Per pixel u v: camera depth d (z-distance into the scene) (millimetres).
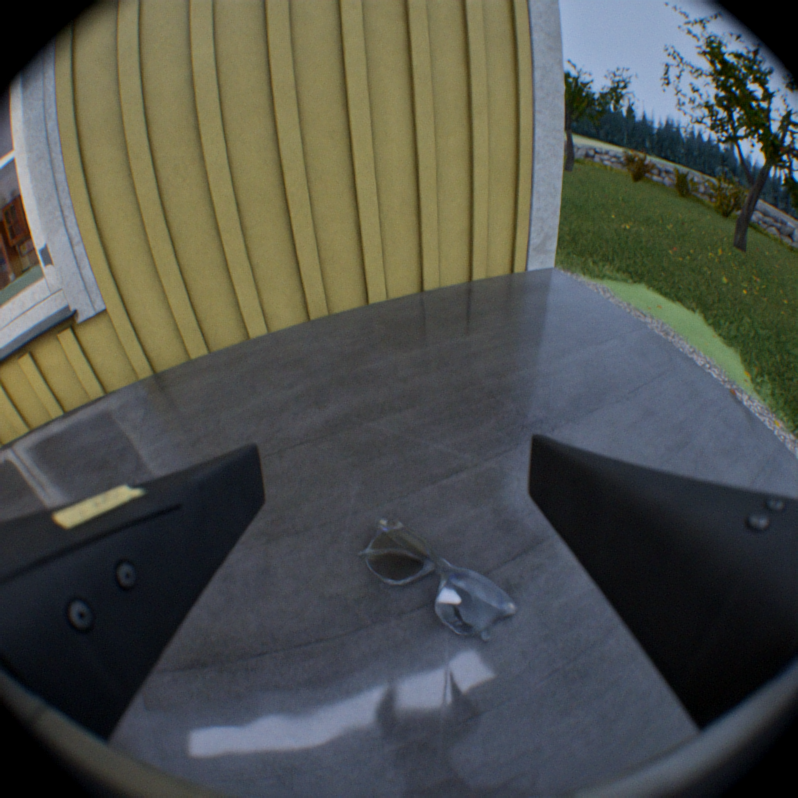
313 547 314
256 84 495
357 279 890
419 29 509
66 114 304
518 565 289
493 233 969
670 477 53
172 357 779
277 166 636
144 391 505
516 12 514
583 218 3916
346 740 185
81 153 392
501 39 581
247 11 361
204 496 66
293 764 165
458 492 351
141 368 735
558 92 712
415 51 549
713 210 7118
